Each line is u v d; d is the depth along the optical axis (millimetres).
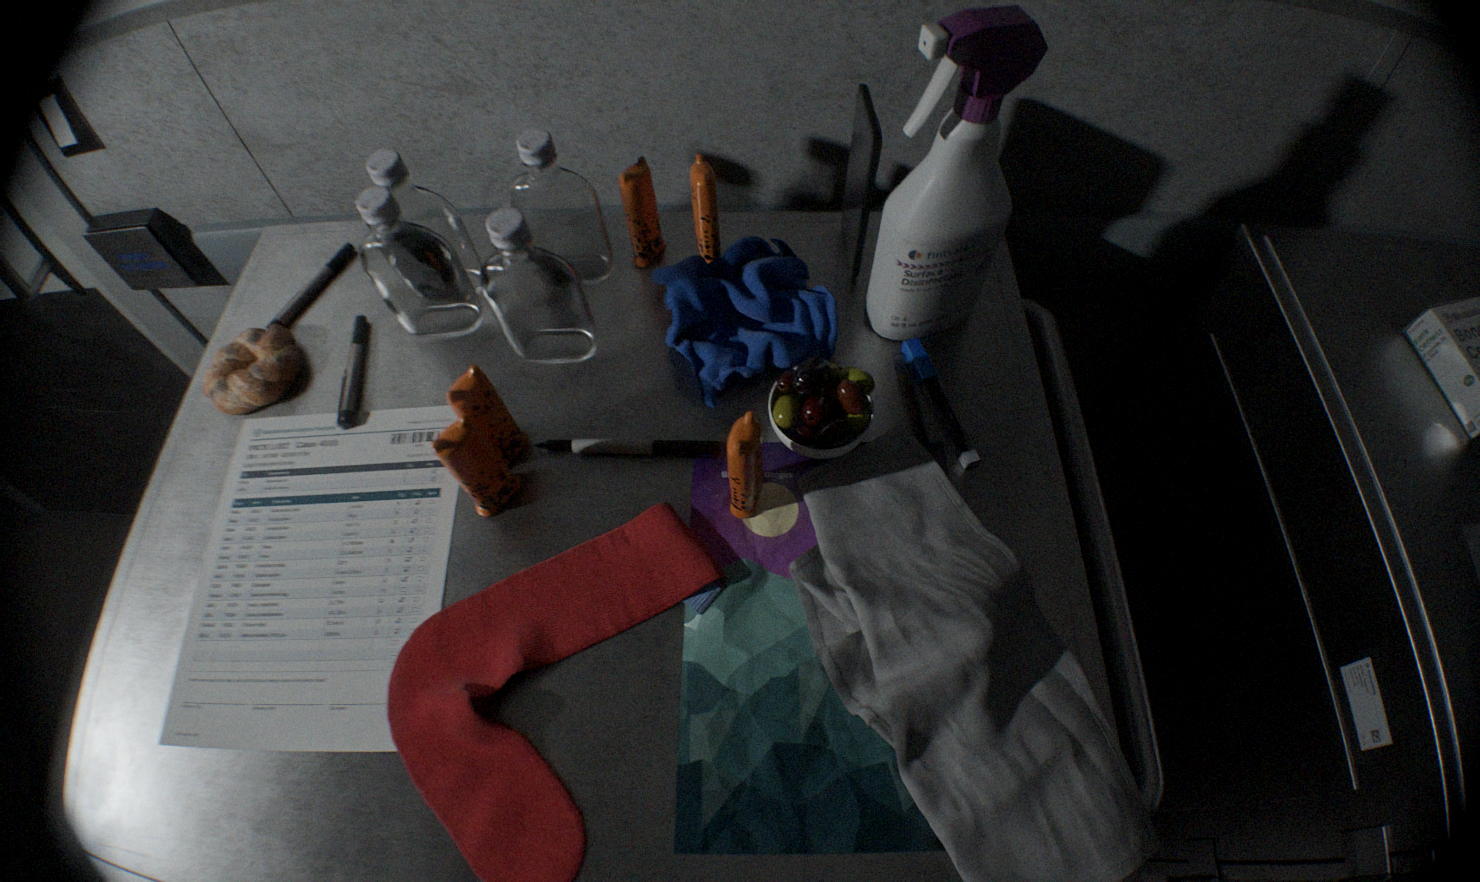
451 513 542
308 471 559
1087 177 746
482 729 445
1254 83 632
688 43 618
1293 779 620
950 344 625
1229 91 642
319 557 522
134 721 454
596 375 608
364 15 578
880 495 539
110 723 452
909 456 560
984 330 633
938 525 536
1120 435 1010
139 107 632
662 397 597
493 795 438
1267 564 683
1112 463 1030
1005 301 656
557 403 594
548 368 612
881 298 591
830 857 426
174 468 561
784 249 670
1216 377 775
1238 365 737
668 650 491
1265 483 689
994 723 448
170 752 445
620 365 614
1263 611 686
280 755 449
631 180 588
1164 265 834
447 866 419
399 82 640
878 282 584
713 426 583
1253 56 606
